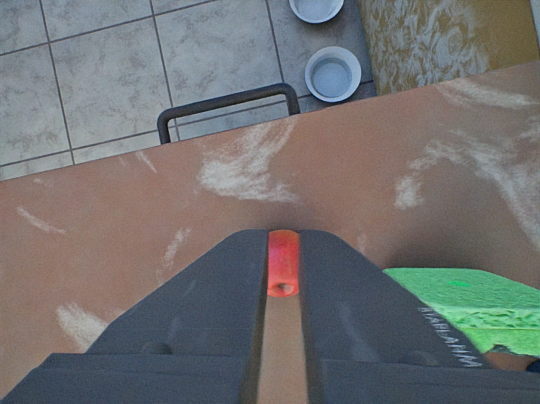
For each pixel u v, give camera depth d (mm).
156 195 294
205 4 942
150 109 959
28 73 986
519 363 273
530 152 269
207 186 290
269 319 288
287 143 284
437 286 218
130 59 962
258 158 286
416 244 277
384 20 753
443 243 276
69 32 974
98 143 973
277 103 931
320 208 283
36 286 304
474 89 272
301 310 94
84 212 299
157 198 294
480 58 457
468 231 274
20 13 985
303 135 283
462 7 473
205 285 77
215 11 941
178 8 948
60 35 977
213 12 941
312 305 68
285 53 927
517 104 270
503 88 270
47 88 982
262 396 289
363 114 279
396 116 277
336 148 281
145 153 294
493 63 434
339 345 56
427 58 599
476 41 458
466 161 273
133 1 958
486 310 173
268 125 285
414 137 276
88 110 974
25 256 304
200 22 944
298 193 284
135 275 296
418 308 67
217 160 289
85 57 972
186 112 301
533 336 171
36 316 304
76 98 976
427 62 601
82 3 970
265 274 97
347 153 281
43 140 986
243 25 935
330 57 888
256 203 287
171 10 950
